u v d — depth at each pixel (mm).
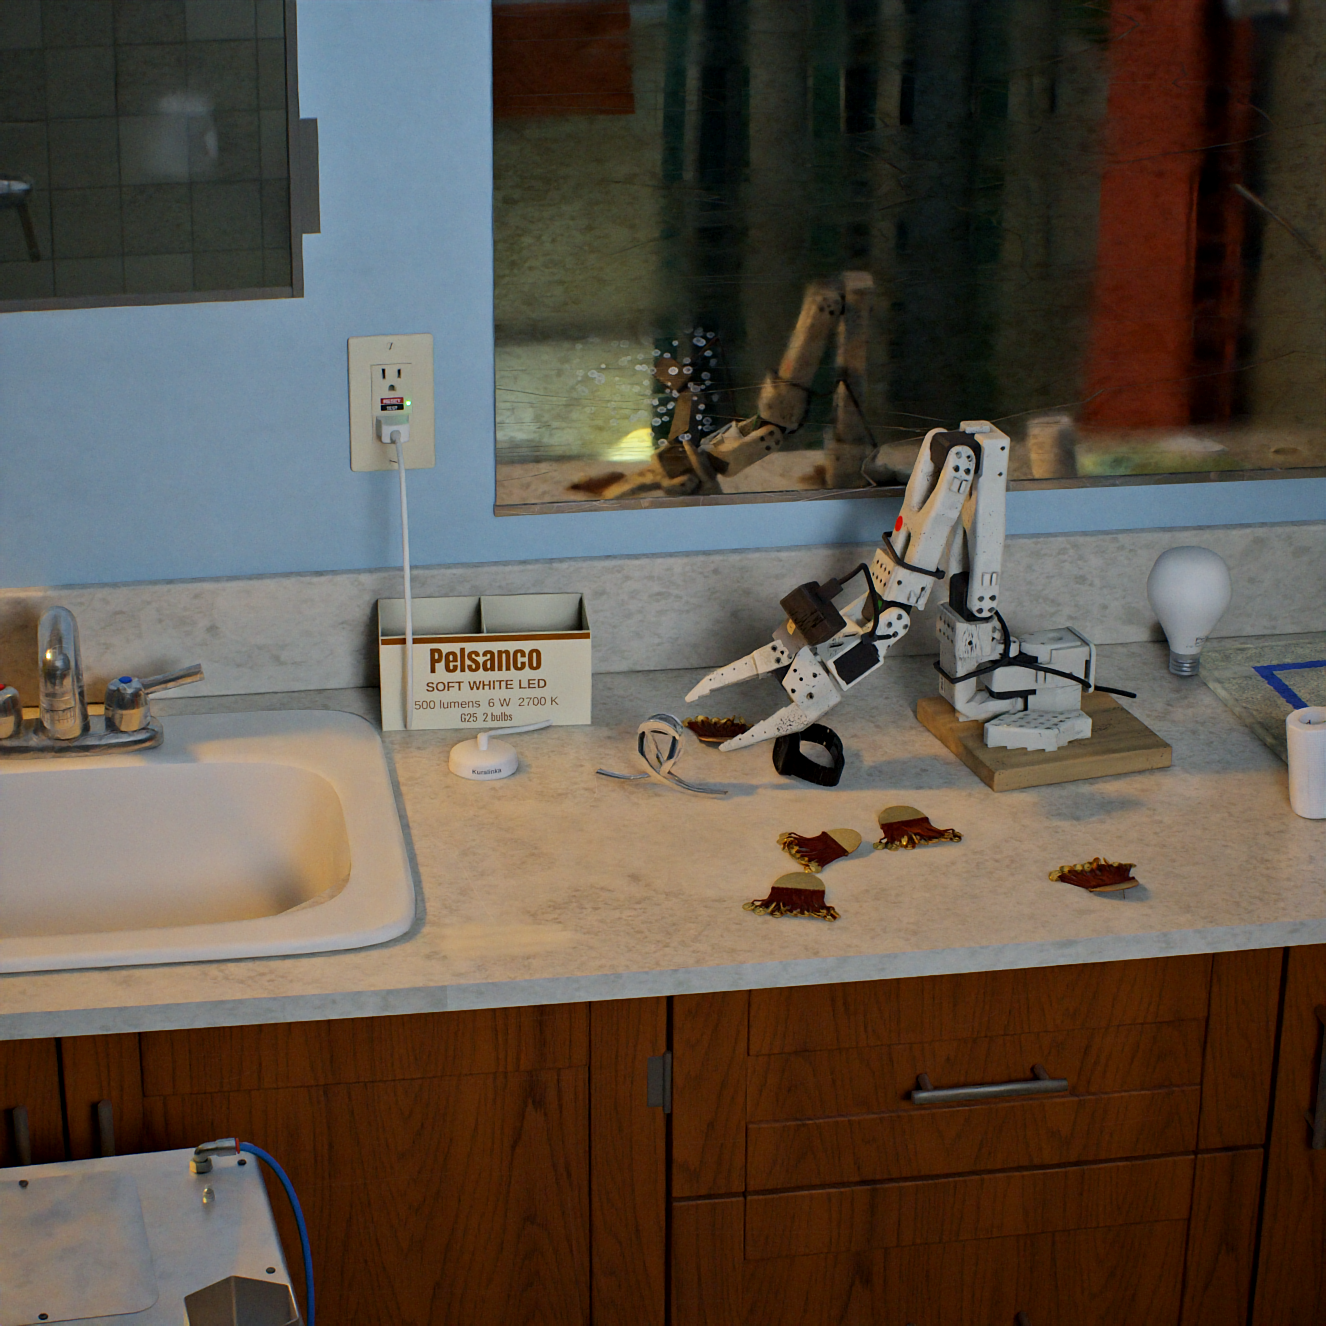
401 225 2600
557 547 2724
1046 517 2789
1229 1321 2474
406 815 2487
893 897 2360
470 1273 2350
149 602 2661
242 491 2660
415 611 2693
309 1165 2294
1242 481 2808
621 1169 2330
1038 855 2427
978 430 2511
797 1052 2320
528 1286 2362
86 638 2663
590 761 2584
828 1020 2313
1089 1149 2392
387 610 2690
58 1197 2016
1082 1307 2453
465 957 2268
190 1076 2245
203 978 2234
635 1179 2335
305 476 2664
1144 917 2331
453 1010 2237
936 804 2512
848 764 2582
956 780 2554
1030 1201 2400
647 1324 2383
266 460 2654
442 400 2660
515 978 2239
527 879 2384
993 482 2494
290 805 2557
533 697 2639
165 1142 2268
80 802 2547
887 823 2464
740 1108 2328
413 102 2564
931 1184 2380
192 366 2614
